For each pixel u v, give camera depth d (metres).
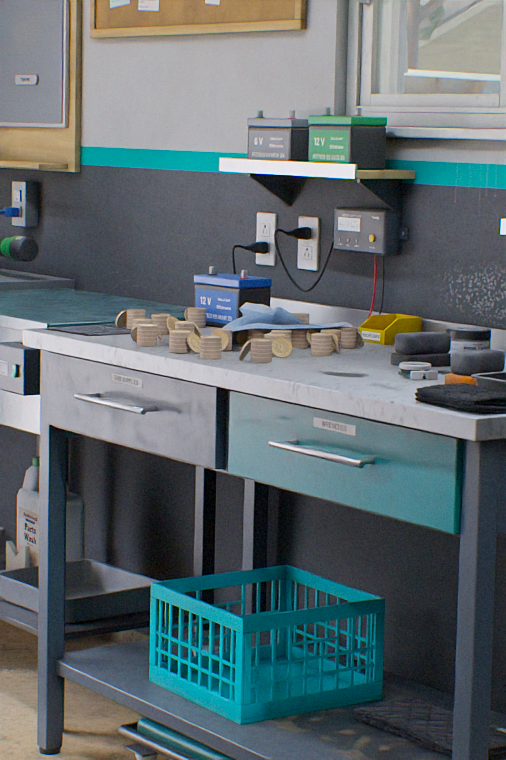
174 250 4.619
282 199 4.225
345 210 4.016
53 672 4.034
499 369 3.237
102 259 4.884
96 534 4.983
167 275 4.650
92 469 4.981
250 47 4.328
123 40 4.747
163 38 4.606
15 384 4.094
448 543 3.885
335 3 4.077
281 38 4.234
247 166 4.096
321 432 3.217
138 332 3.704
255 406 3.363
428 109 3.905
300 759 3.436
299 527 4.282
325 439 3.209
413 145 3.902
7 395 4.219
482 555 2.945
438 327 3.848
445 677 3.915
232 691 3.649
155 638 3.869
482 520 2.936
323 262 4.159
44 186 5.096
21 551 4.682
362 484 3.137
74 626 4.244
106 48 4.812
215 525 4.546
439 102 3.891
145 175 4.702
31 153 5.105
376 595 4.078
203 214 4.513
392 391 3.149
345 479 3.172
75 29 4.891
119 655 4.078
